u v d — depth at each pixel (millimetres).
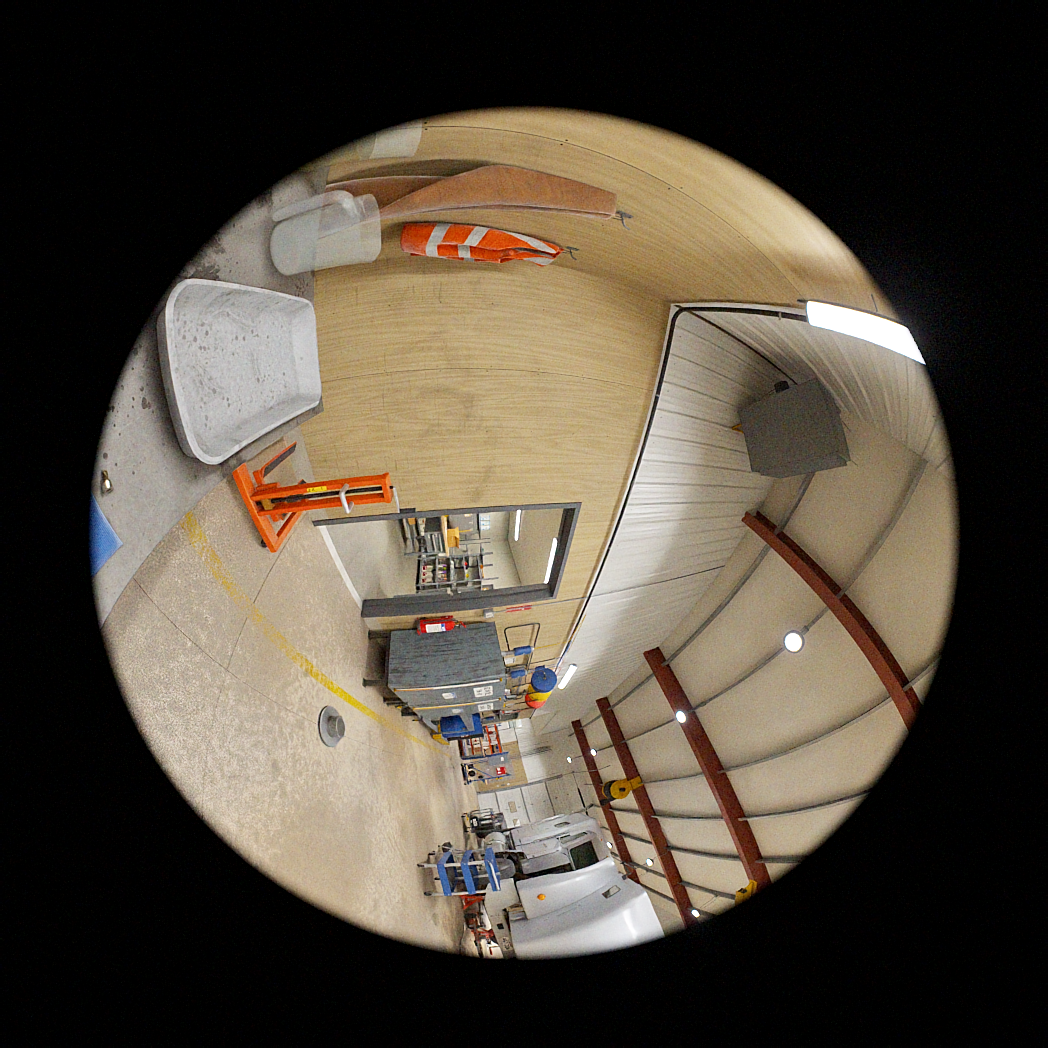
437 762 3983
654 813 4440
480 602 2746
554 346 1341
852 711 1172
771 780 1917
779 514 2714
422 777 2801
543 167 240
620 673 6187
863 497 1448
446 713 2953
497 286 1045
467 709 2963
